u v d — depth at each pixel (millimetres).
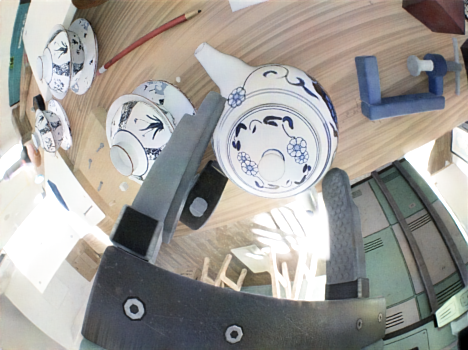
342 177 105
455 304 99
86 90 170
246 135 96
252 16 121
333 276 79
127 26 133
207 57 82
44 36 112
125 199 300
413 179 540
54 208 502
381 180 679
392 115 118
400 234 475
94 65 155
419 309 249
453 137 599
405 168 635
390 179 671
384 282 407
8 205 458
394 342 214
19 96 218
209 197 179
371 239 560
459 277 185
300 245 1455
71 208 418
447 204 562
